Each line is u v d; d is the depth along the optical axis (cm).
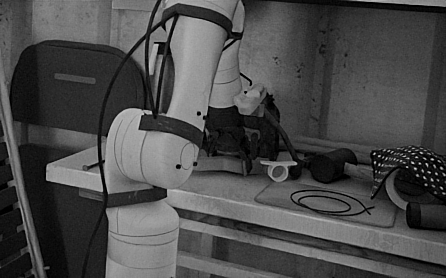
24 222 188.5
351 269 175.7
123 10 195.6
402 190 128.6
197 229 127.1
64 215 200.7
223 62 122.2
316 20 176.1
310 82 178.2
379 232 109.9
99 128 80.4
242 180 132.9
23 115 206.1
